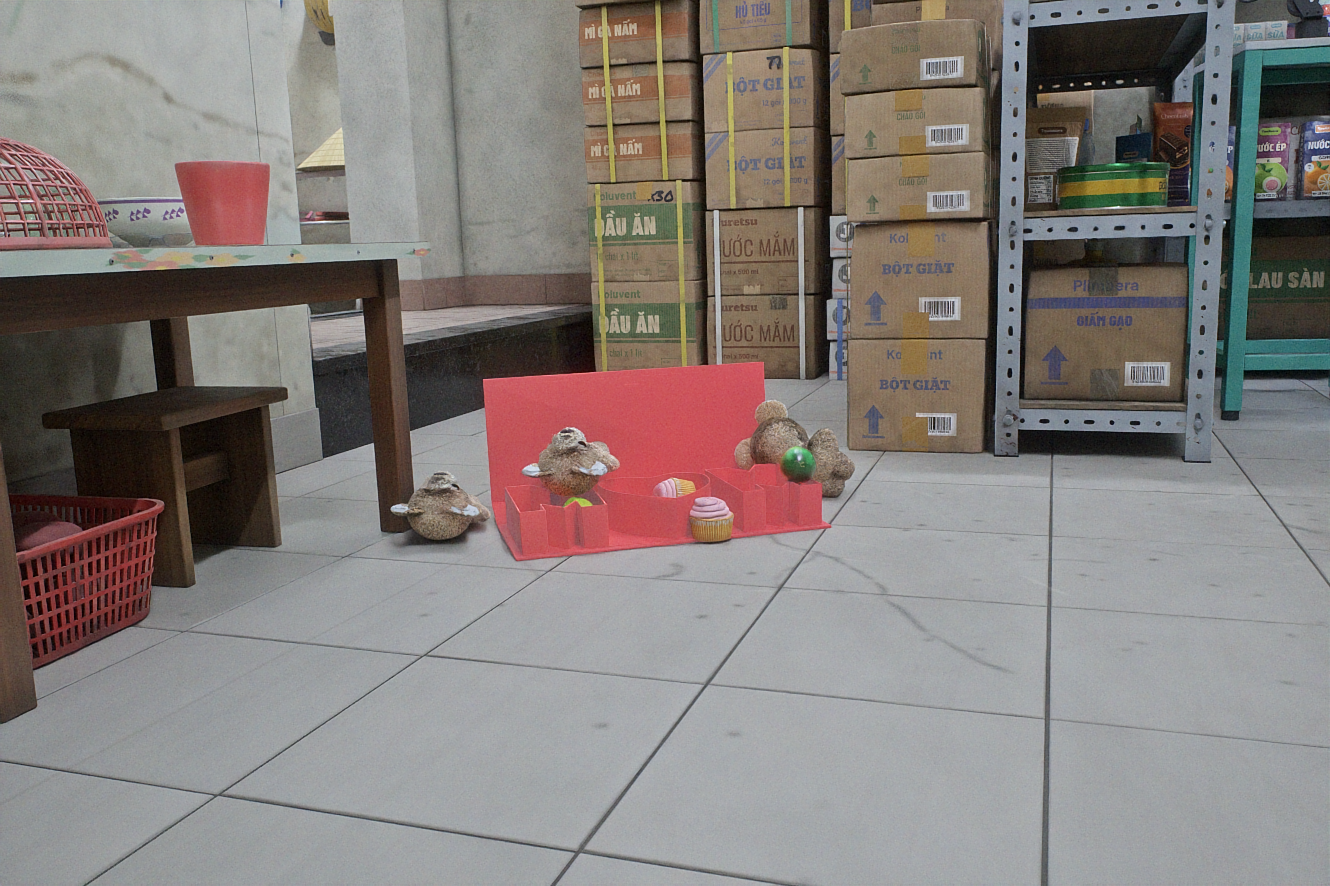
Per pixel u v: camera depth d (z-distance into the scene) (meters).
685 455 1.793
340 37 3.744
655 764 0.896
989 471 1.943
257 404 1.516
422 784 0.875
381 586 1.392
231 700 1.053
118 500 1.331
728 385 1.802
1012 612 1.225
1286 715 0.950
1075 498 1.730
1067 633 1.157
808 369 3.248
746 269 3.251
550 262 3.959
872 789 0.845
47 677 1.125
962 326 2.063
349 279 1.519
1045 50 2.443
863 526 1.608
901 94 2.013
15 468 1.584
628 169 3.309
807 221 3.171
